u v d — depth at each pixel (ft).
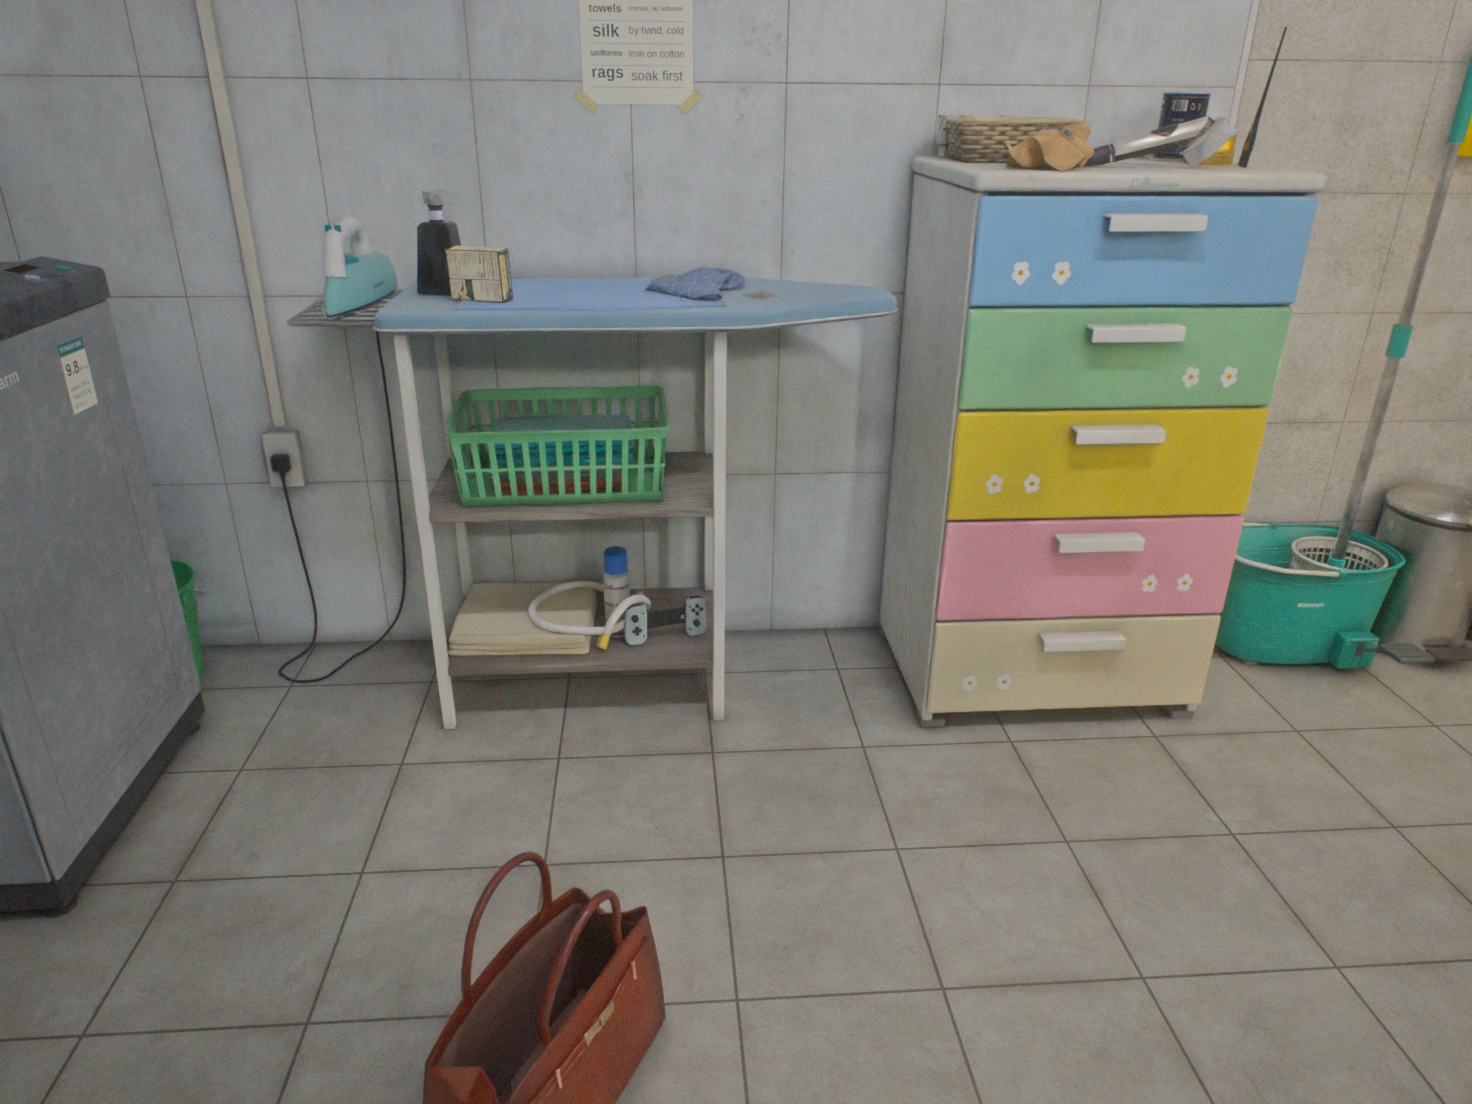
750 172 6.641
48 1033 4.581
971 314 5.626
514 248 6.728
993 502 6.107
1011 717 6.966
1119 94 6.611
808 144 6.596
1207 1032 4.638
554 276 6.821
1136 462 6.068
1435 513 7.314
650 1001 4.434
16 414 4.843
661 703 7.088
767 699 7.147
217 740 6.643
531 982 4.362
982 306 5.669
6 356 4.778
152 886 5.427
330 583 7.623
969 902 5.371
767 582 7.892
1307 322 7.373
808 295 6.207
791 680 7.380
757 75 6.405
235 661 7.557
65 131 6.248
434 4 6.113
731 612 7.978
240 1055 4.485
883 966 4.972
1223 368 5.864
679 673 7.455
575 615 6.986
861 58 6.409
